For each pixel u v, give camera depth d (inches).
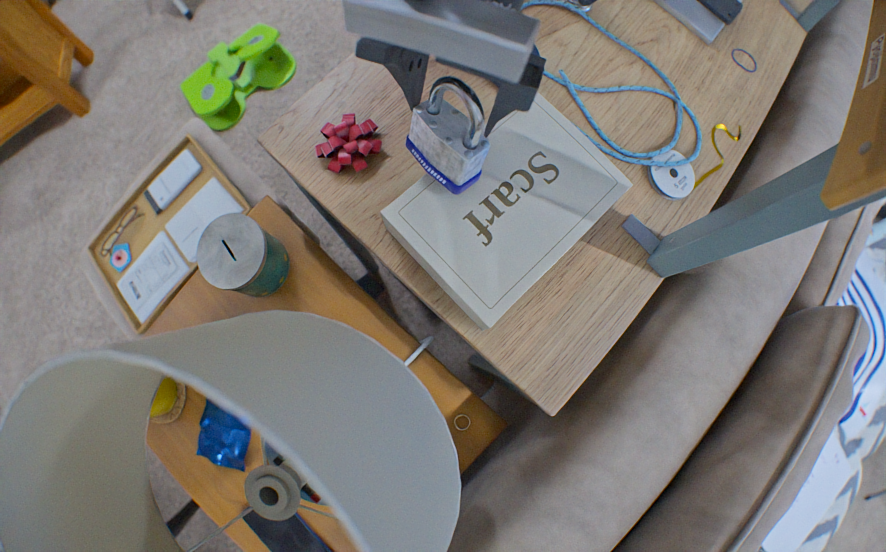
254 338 7.98
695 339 16.07
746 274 16.29
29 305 45.64
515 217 15.65
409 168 18.36
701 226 14.23
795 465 12.22
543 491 15.43
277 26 52.77
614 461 15.10
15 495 5.16
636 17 20.17
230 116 49.67
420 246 15.41
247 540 20.18
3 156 49.49
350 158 17.45
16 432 5.25
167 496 42.45
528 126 16.25
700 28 19.68
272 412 5.42
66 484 7.12
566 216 15.69
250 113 50.43
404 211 15.61
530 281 15.28
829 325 14.18
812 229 16.55
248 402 5.26
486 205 15.70
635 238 17.95
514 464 18.46
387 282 47.30
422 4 7.11
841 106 18.02
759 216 10.42
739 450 14.10
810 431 12.36
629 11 20.22
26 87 44.15
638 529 15.49
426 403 11.52
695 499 14.18
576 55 19.55
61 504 6.73
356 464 5.97
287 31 52.61
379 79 19.07
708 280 16.95
